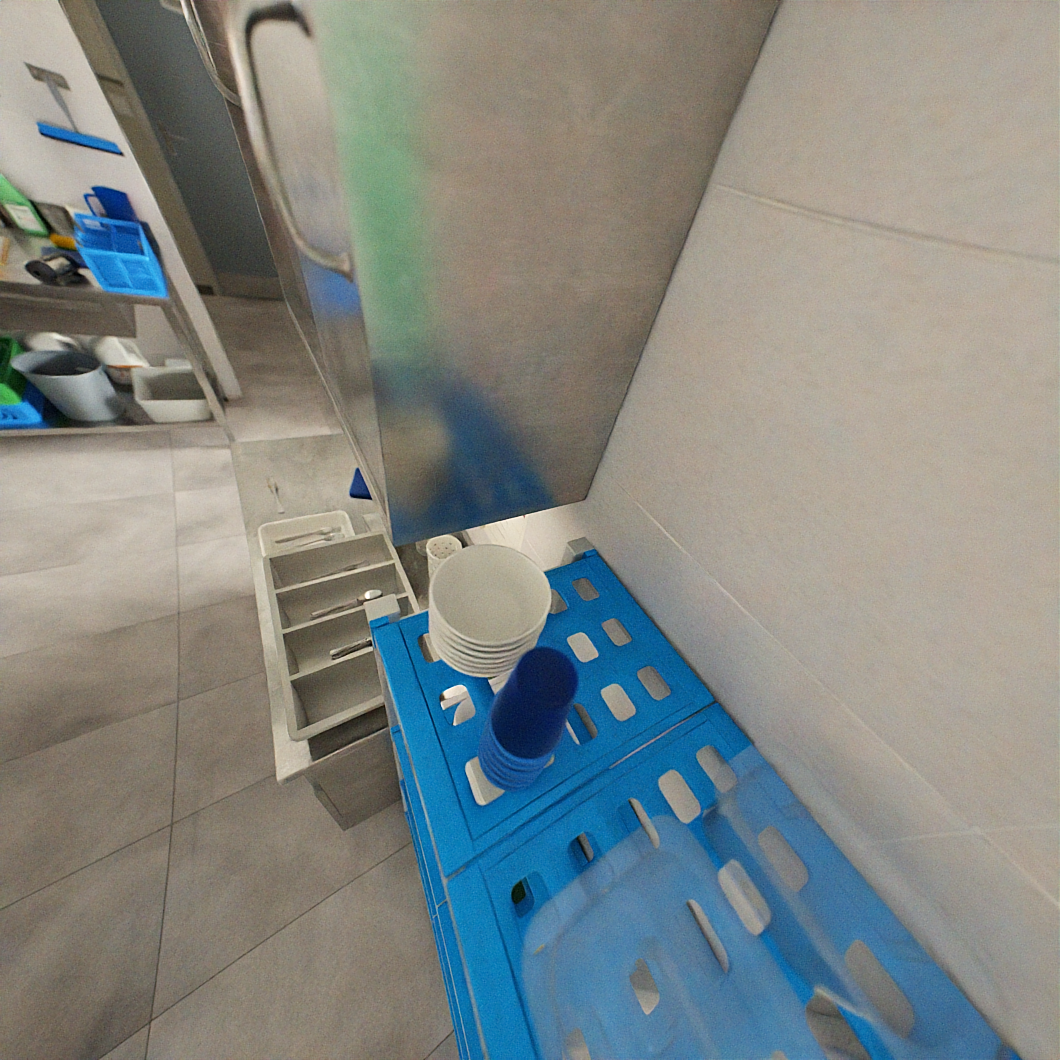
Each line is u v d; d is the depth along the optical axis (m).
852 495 0.359
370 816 1.439
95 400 2.393
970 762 0.349
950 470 0.309
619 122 0.334
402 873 1.483
